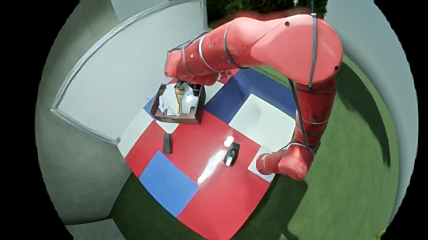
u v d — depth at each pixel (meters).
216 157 0.732
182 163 0.707
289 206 1.276
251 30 0.121
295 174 0.305
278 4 2.698
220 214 0.573
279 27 0.088
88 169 0.565
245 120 0.848
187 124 0.826
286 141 0.783
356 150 1.587
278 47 0.107
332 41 0.059
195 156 0.730
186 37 0.825
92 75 0.309
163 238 0.981
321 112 0.194
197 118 0.726
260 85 1.002
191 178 0.668
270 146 0.767
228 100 0.920
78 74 0.201
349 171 1.398
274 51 0.114
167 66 0.303
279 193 1.380
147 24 0.445
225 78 1.027
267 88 0.990
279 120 0.854
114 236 0.567
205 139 0.782
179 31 0.715
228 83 1.000
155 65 0.758
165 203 0.579
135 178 1.382
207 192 0.635
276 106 0.909
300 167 0.296
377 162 1.307
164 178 0.655
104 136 0.563
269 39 0.106
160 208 1.227
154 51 0.661
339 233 0.752
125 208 1.101
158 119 0.778
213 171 0.693
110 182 0.963
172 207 0.573
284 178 1.474
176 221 1.163
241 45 0.142
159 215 1.171
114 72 0.463
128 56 0.494
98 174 0.730
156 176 0.655
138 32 0.436
